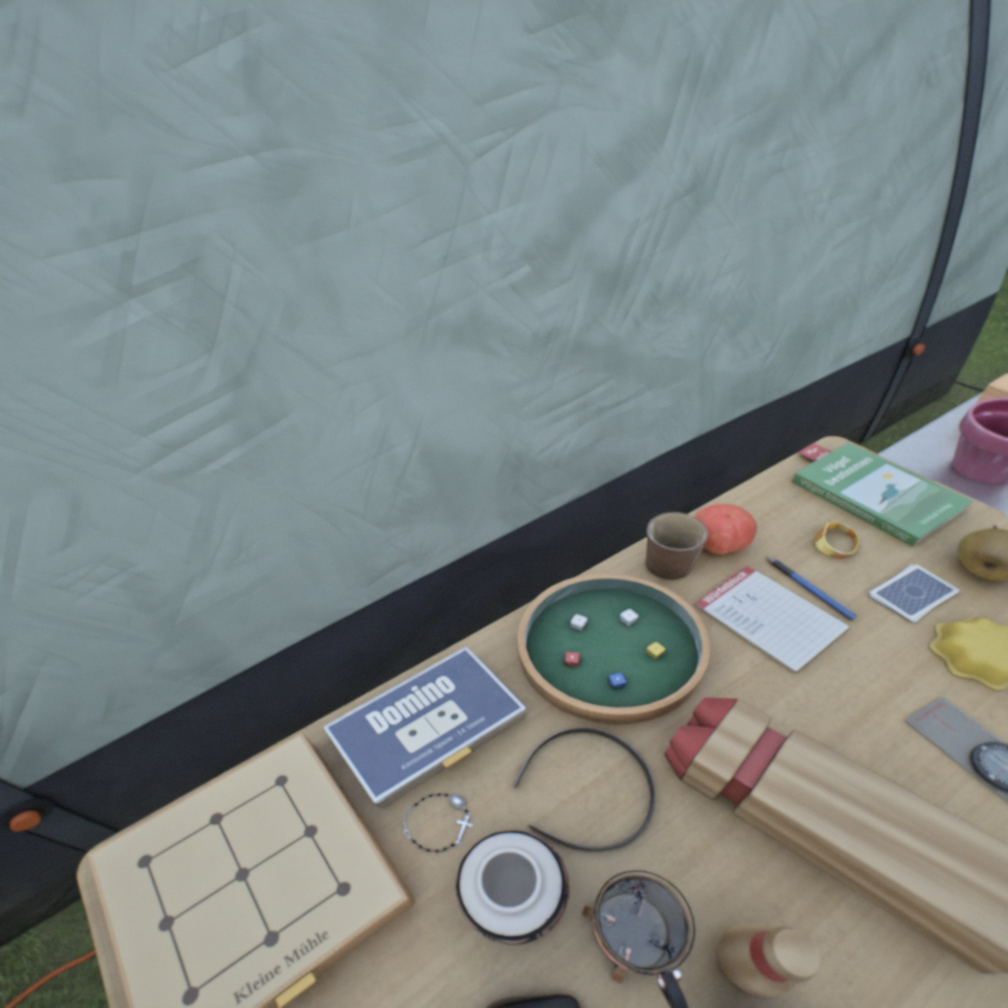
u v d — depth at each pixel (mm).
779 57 1138
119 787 1087
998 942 514
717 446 1545
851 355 1627
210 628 1008
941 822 575
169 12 744
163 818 657
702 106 1096
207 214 790
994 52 1372
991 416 1091
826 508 971
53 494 799
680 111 1080
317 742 750
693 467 1543
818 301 1438
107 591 882
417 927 612
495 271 1007
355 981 586
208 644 1023
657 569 879
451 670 773
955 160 1438
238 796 668
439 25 879
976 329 1953
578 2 955
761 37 1112
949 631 788
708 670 787
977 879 544
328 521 1031
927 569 878
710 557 916
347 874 609
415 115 883
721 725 649
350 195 867
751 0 1085
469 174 937
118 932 589
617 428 1313
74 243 732
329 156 843
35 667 876
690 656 794
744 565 902
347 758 701
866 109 1258
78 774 1017
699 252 1191
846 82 1215
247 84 787
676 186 1120
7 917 1149
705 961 581
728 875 627
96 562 858
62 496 805
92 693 947
